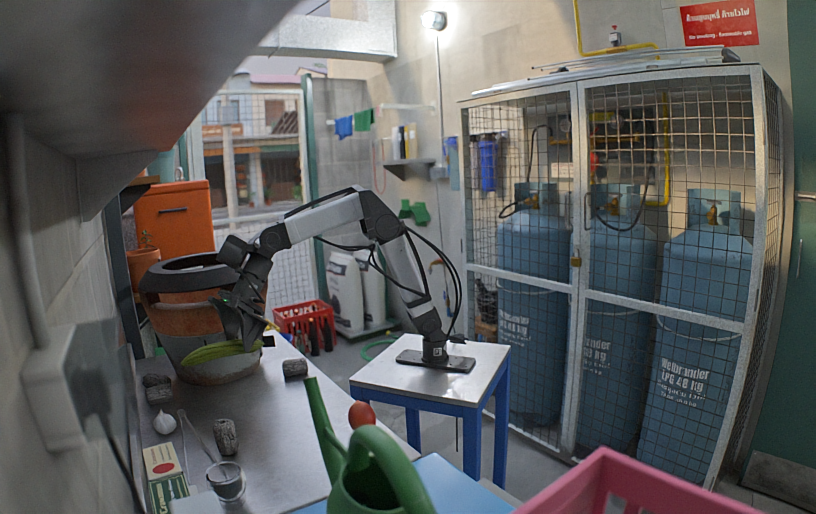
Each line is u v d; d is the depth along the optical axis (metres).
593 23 1.806
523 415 1.965
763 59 1.197
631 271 1.559
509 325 2.058
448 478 0.645
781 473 1.212
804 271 1.134
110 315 0.968
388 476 0.364
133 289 1.305
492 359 1.096
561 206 2.177
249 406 0.952
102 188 0.703
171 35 0.185
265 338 1.171
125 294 1.176
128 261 1.259
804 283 1.138
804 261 1.131
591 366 1.692
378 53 3.028
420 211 3.092
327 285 3.612
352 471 0.465
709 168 1.505
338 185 3.551
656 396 1.472
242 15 0.178
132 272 1.280
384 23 3.016
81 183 0.676
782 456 1.212
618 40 1.664
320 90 3.340
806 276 1.129
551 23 2.001
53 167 0.456
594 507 0.402
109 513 0.367
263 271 0.931
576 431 1.707
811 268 1.111
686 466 1.361
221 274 0.996
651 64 1.232
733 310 1.224
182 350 0.998
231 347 0.897
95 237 0.894
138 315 1.335
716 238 1.267
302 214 0.946
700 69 1.070
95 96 0.265
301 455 0.771
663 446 1.362
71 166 0.610
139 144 0.625
